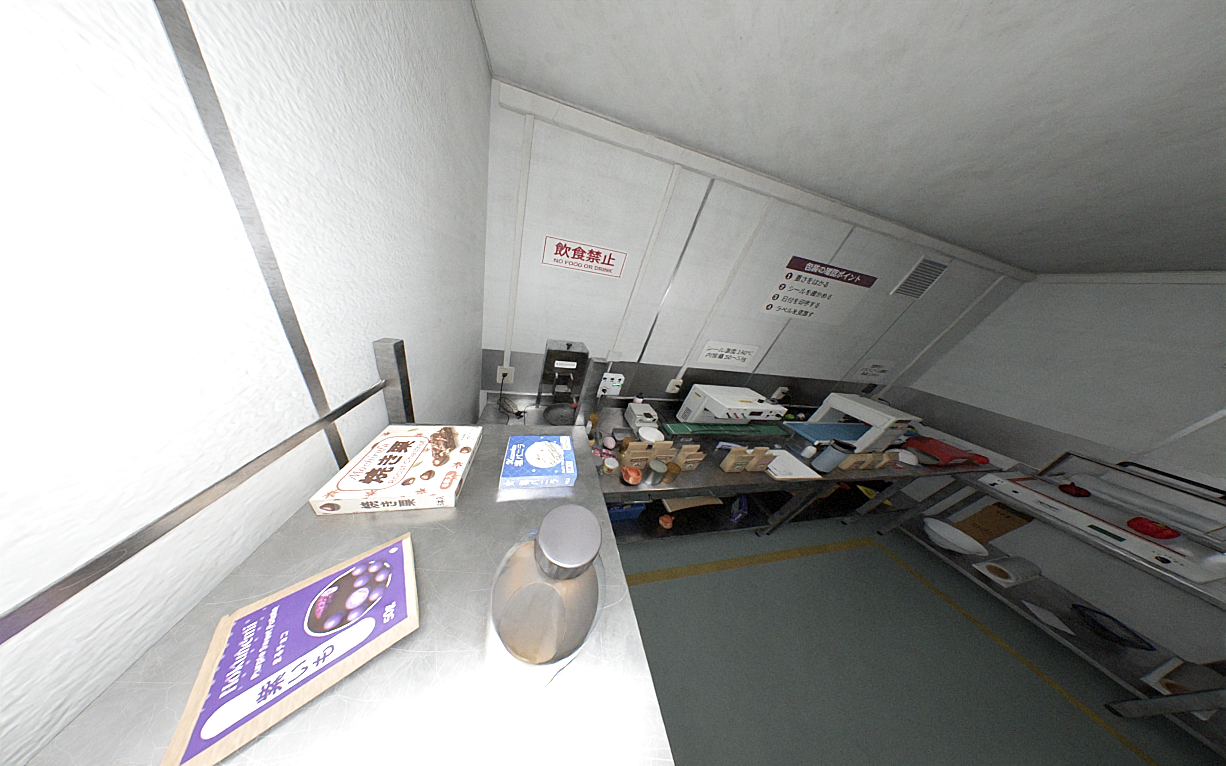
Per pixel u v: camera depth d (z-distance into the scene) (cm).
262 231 21.8
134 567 17.4
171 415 18.1
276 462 26.5
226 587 20.9
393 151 37.0
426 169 46.7
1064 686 108.0
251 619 18.9
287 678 16.5
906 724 89.8
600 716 17.7
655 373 149.2
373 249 36.1
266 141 21.2
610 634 22.0
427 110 44.1
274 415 25.5
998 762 84.8
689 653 98.6
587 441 48.9
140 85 14.6
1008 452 162.0
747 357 155.5
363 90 30.1
